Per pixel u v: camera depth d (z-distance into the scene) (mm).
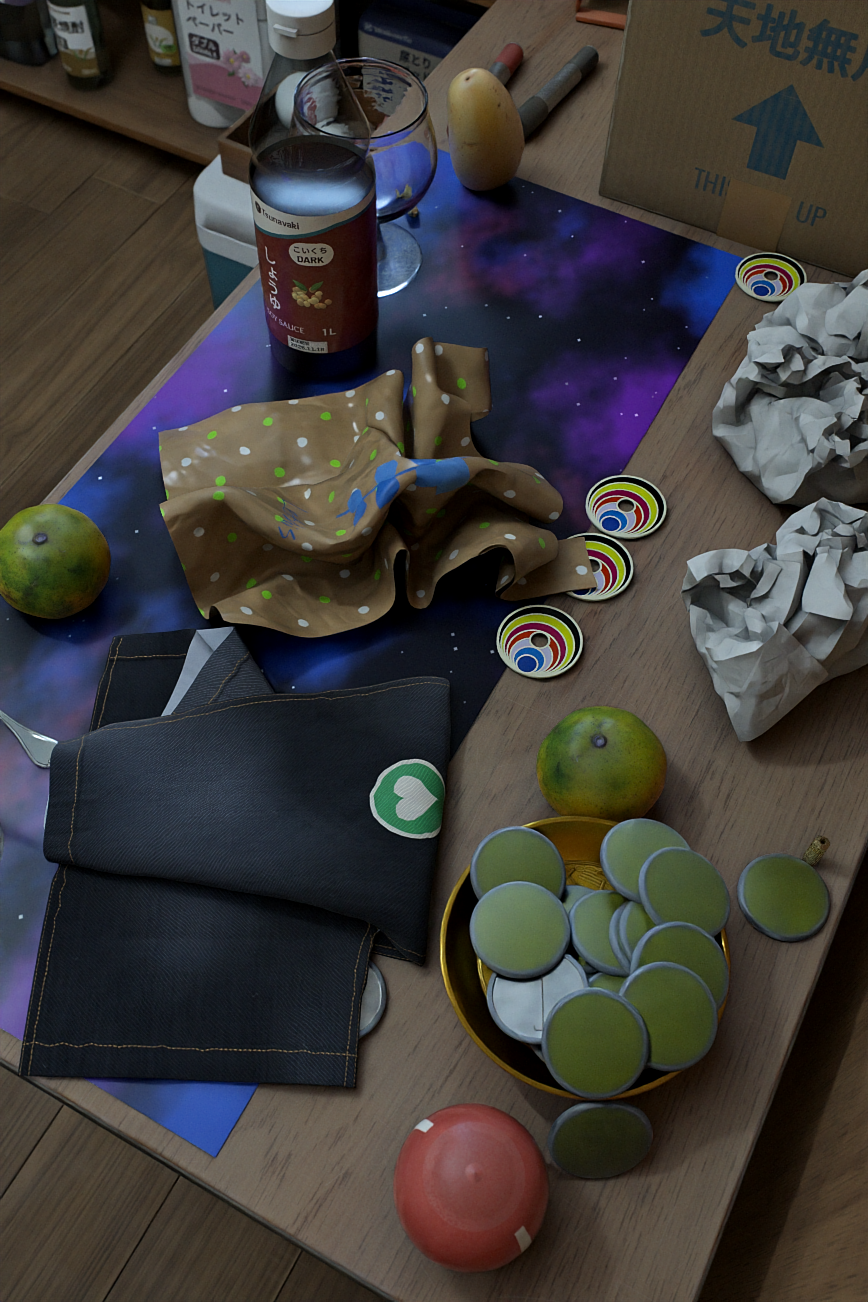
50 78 2280
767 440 897
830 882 776
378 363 1003
